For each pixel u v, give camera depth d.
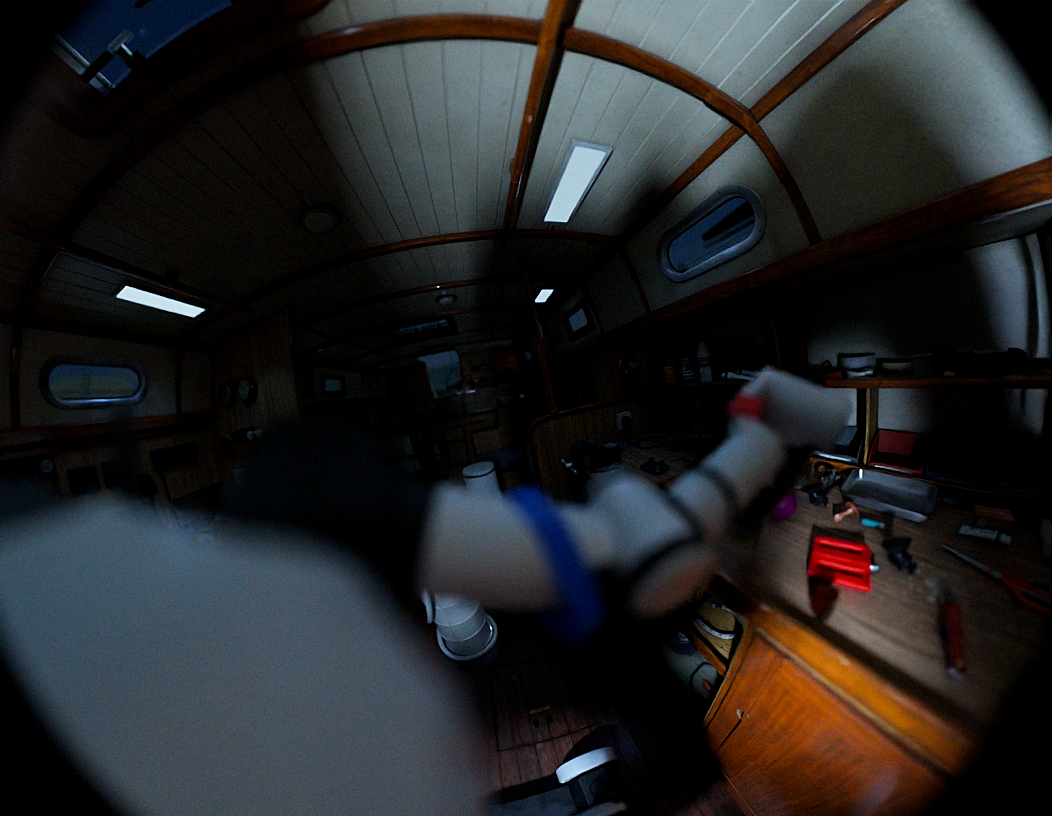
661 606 0.137
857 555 0.168
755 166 0.349
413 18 0.134
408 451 2.825
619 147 0.482
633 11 0.139
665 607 0.139
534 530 0.156
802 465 0.194
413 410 3.780
